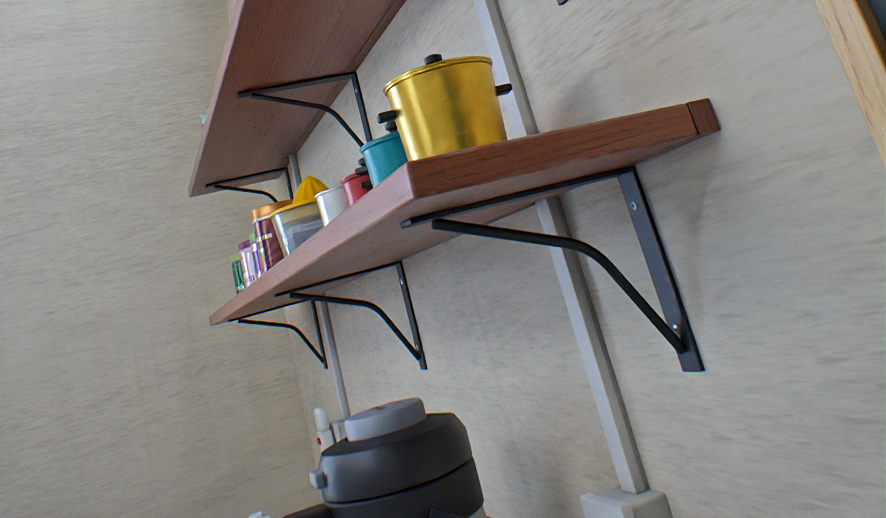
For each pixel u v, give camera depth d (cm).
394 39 110.8
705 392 59.1
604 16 64.3
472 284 96.8
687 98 56.6
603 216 68.5
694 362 59.2
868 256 44.4
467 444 82.1
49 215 214.0
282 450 208.8
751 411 54.7
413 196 46.4
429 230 74.5
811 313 48.8
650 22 59.2
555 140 50.1
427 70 62.8
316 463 207.7
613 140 51.2
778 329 51.5
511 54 79.0
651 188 61.8
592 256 60.6
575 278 72.3
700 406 59.8
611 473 72.9
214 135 144.9
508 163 48.6
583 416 76.3
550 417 82.6
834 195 46.1
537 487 87.6
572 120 70.9
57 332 204.6
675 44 57.0
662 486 65.6
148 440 201.4
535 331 83.1
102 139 224.6
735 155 53.0
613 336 69.6
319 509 79.0
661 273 61.4
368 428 81.1
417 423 81.6
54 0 235.0
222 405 208.9
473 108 62.4
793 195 48.9
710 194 55.8
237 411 209.3
